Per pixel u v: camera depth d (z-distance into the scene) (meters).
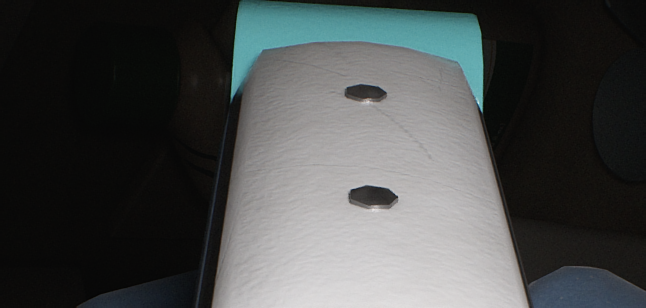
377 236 0.057
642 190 0.785
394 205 0.060
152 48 0.757
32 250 1.192
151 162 1.100
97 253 1.228
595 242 0.738
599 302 0.136
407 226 0.059
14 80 0.980
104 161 1.102
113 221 1.164
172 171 1.107
